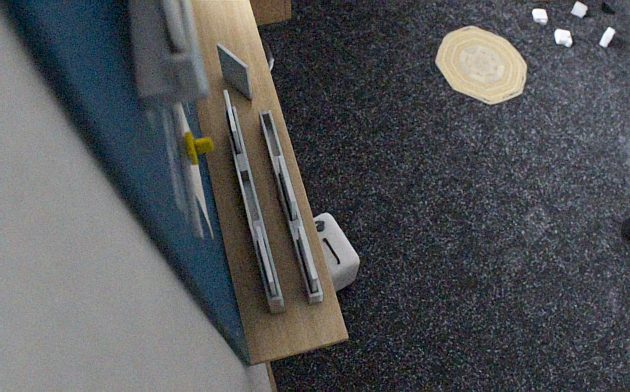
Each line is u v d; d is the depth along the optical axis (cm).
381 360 177.4
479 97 227.4
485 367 176.0
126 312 25.9
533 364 176.2
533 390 172.1
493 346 179.3
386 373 175.4
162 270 38.5
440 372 175.5
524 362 176.6
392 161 212.3
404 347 179.4
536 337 180.6
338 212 202.1
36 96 19.6
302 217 102.7
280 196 101.3
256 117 112.9
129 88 35.1
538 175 210.3
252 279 97.0
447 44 241.0
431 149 215.1
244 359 84.3
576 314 184.1
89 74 24.5
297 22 245.7
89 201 24.2
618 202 205.1
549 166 212.3
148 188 34.3
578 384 172.5
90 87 24.3
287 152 109.1
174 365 33.8
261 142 110.1
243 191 94.6
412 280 190.3
